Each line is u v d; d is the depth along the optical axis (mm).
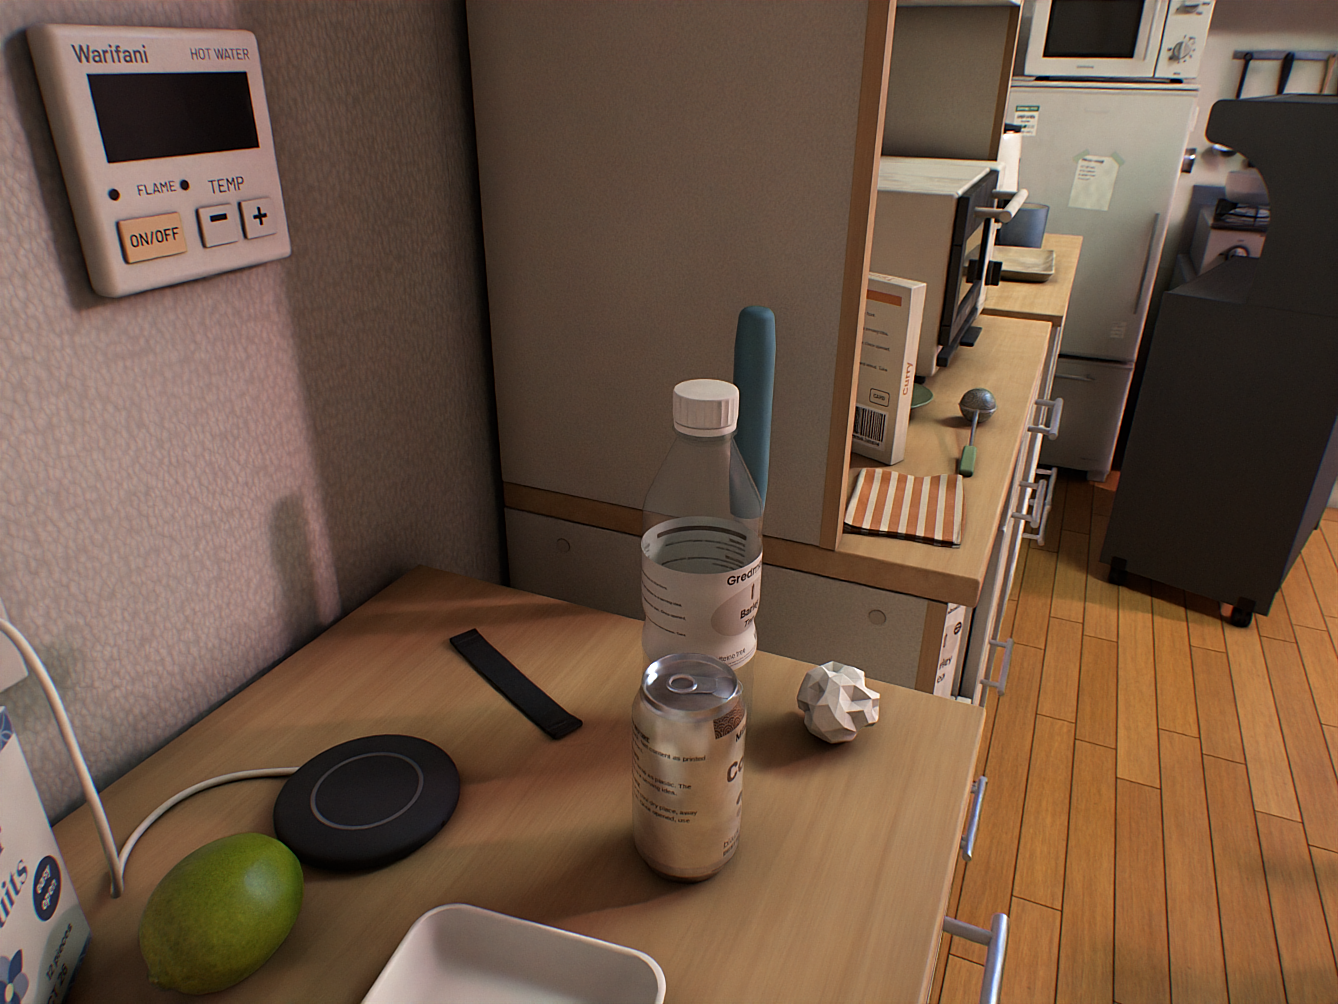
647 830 437
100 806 394
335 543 654
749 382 603
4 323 424
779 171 615
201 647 562
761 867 459
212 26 493
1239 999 1342
